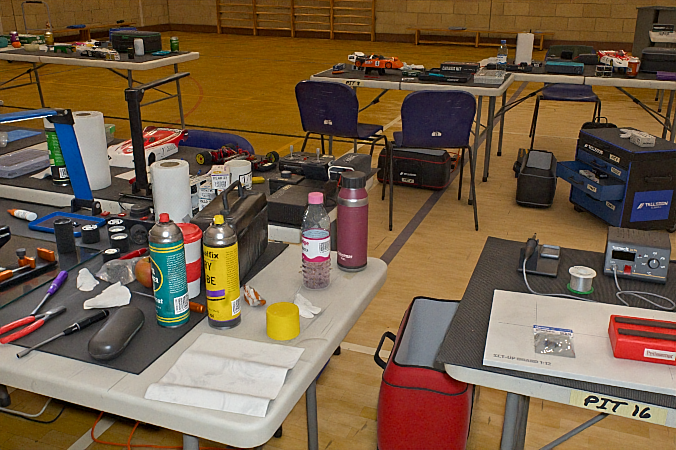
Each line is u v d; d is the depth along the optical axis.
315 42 12.946
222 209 1.488
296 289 1.494
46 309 1.393
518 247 1.716
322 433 2.179
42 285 1.489
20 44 5.512
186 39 13.208
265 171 2.326
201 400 1.105
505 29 12.306
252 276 1.545
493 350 1.235
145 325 1.334
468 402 1.939
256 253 1.600
